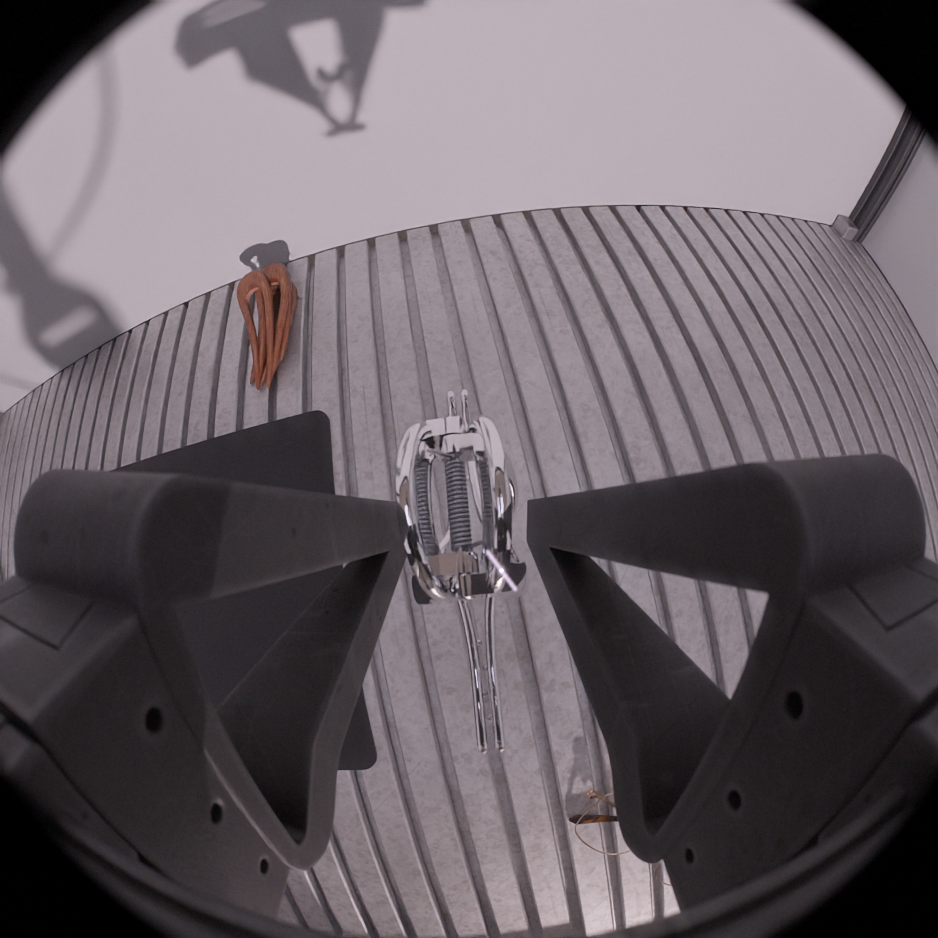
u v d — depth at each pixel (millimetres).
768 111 236
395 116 256
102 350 374
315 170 288
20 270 214
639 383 315
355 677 59
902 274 313
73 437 335
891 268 331
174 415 327
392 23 172
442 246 369
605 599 67
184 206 270
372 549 70
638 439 292
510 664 248
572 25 184
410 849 204
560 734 230
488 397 310
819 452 285
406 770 227
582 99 257
